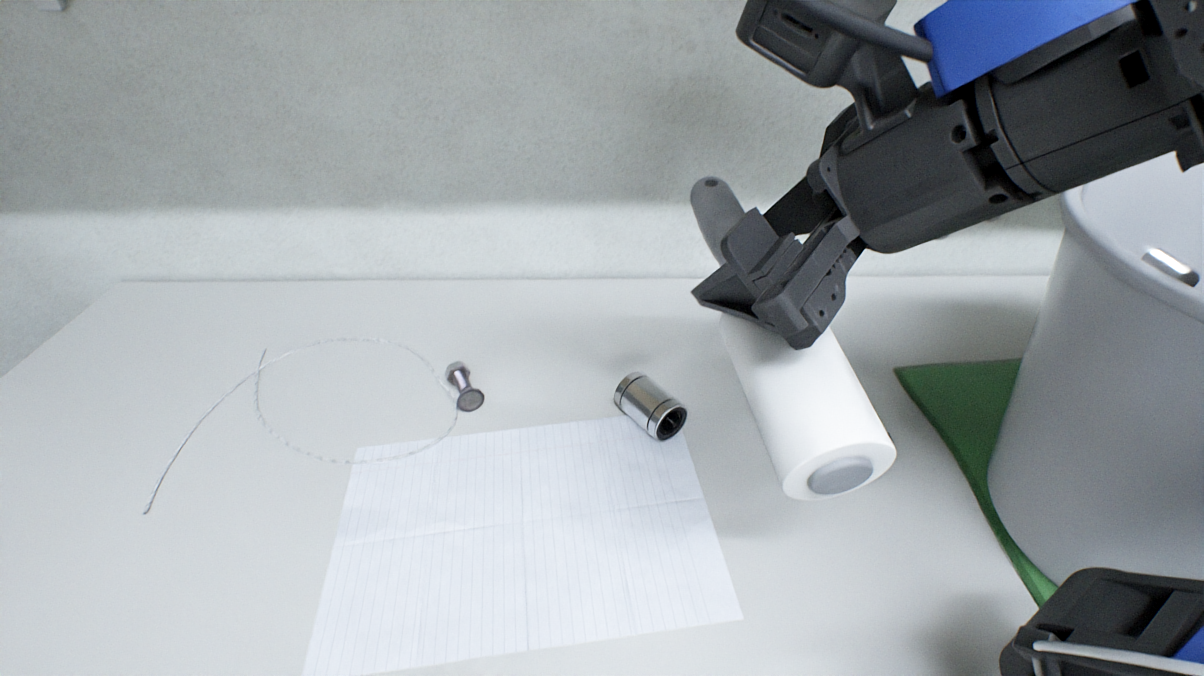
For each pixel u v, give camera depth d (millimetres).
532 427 581
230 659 421
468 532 492
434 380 642
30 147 722
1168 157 425
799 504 501
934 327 678
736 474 528
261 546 491
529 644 419
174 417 614
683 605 437
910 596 436
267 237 779
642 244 757
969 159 223
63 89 678
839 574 451
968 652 404
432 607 443
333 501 523
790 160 683
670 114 660
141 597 460
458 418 596
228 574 472
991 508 487
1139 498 351
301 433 589
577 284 777
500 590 452
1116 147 194
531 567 465
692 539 479
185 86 669
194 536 501
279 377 656
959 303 711
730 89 641
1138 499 352
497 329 708
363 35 628
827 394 277
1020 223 714
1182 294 288
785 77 631
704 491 515
